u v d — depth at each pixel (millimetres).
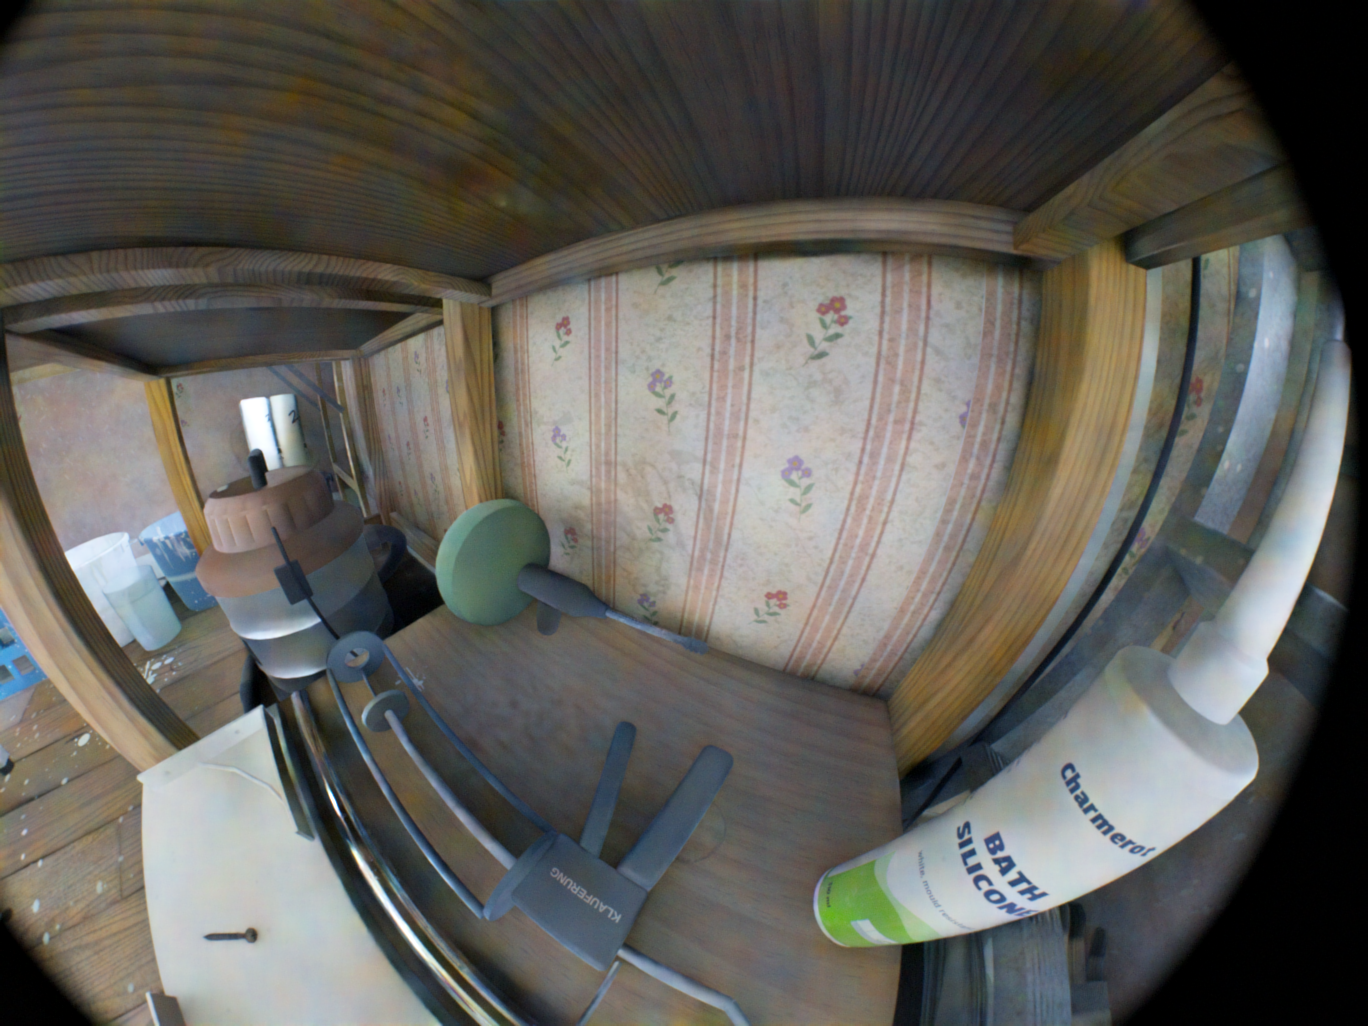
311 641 312
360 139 68
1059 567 75
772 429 224
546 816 134
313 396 914
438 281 232
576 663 263
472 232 171
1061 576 75
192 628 358
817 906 65
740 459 245
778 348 204
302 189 82
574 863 91
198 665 291
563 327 306
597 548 369
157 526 376
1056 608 100
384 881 70
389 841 98
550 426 356
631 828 128
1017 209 56
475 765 143
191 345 212
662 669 255
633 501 319
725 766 147
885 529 190
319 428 958
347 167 80
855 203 112
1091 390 54
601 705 220
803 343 192
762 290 196
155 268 58
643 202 146
